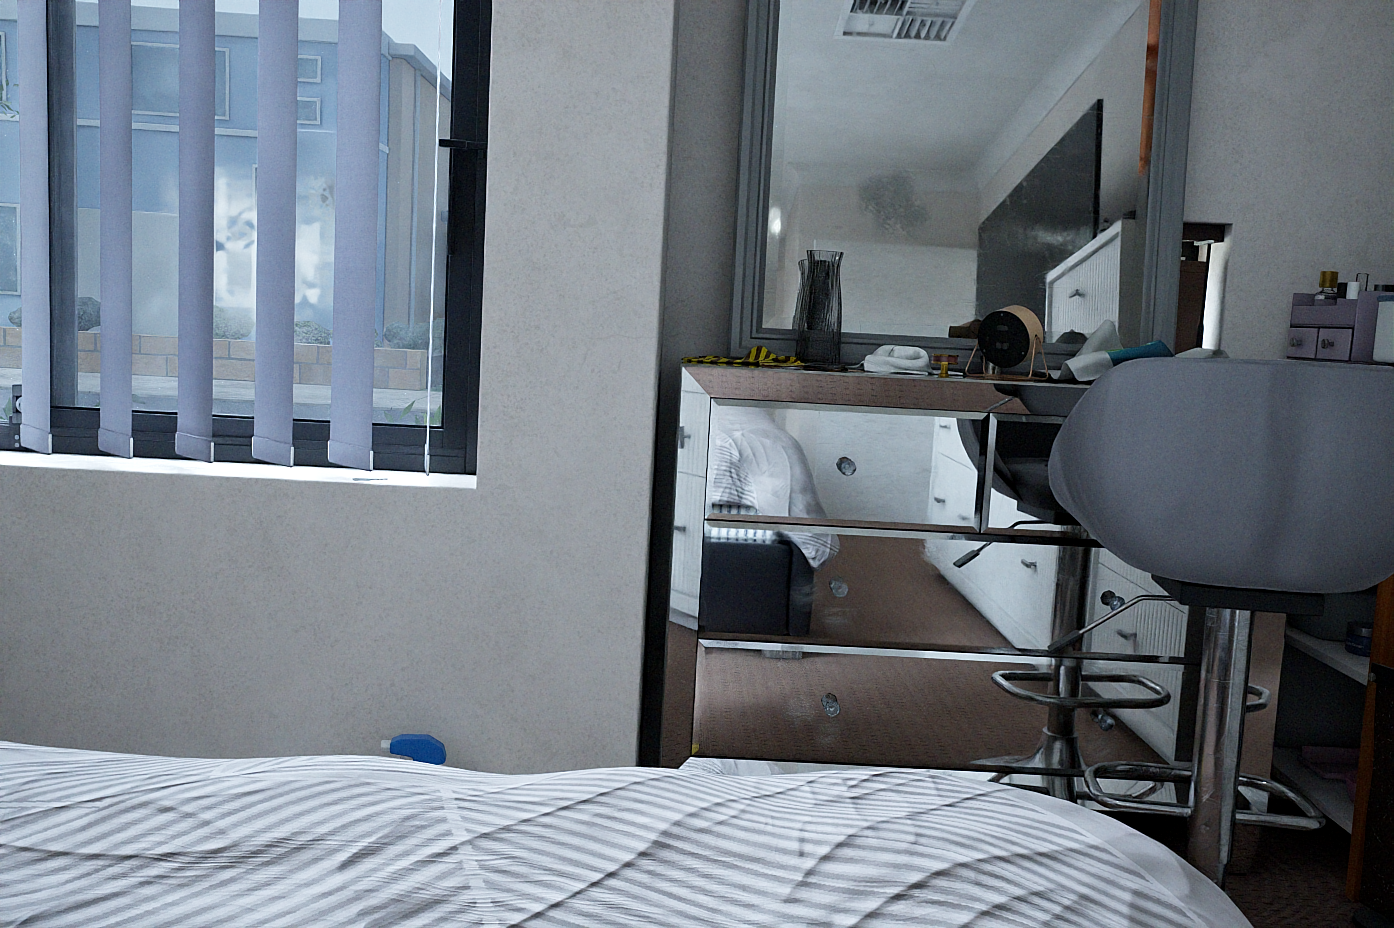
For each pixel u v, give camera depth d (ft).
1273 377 5.208
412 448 6.739
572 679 6.382
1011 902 2.117
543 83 6.066
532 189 6.119
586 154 6.104
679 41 8.029
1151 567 5.640
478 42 6.542
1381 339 7.118
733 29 8.026
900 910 2.063
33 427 6.402
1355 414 5.165
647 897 2.122
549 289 6.171
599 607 6.344
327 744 6.402
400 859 2.185
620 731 6.415
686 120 8.082
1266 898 7.059
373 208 6.175
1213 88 8.105
